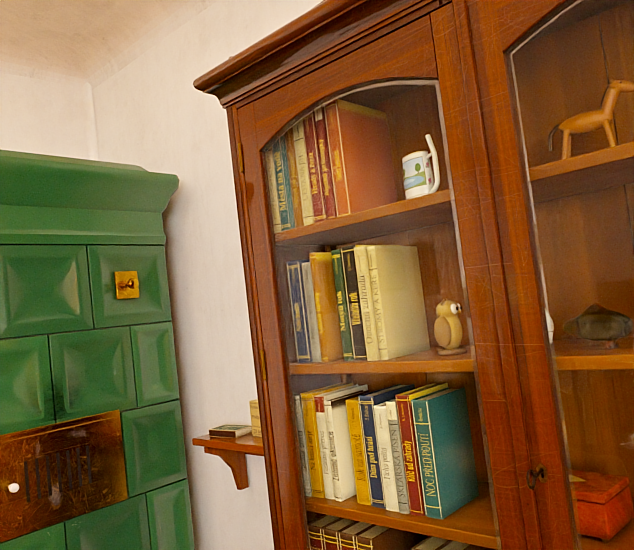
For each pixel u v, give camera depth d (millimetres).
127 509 1614
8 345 1448
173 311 1963
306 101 1085
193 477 1916
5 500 1388
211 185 1803
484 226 845
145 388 1708
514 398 822
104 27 2003
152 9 1901
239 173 1222
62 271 1578
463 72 860
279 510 1170
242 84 1191
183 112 1892
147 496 1664
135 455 1653
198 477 1897
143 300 1745
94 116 2289
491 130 841
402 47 939
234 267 1739
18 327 1471
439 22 892
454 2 866
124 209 1720
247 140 1201
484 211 844
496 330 845
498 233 838
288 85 1116
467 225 871
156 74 1990
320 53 1051
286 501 1156
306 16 1018
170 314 1796
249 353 1706
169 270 1973
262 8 1623
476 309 865
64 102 2235
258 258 1190
